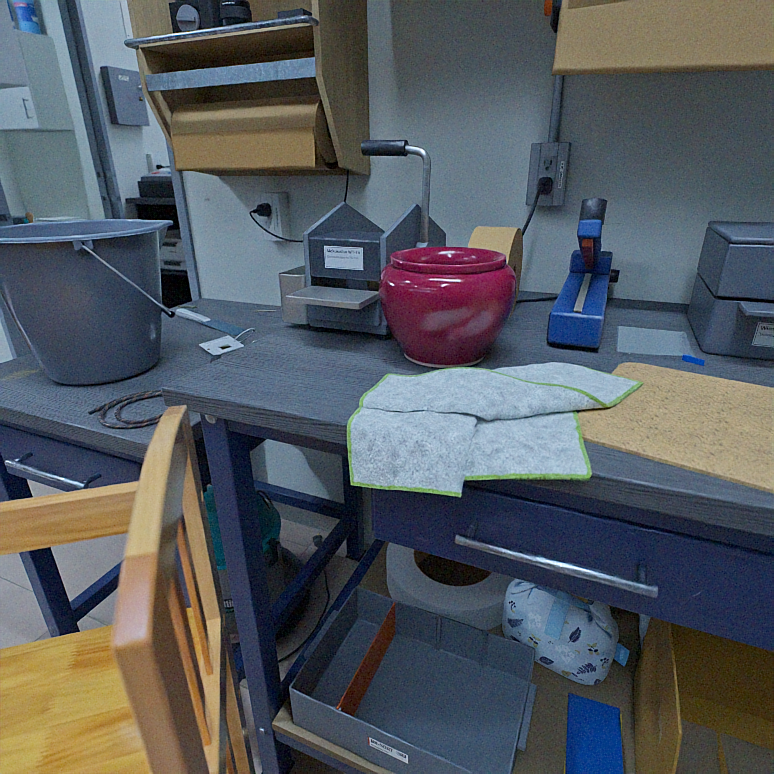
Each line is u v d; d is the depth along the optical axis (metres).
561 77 0.989
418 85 1.116
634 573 0.542
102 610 1.464
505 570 0.609
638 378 0.681
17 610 1.468
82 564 1.636
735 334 0.749
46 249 0.800
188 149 1.206
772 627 0.503
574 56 0.770
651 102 0.965
